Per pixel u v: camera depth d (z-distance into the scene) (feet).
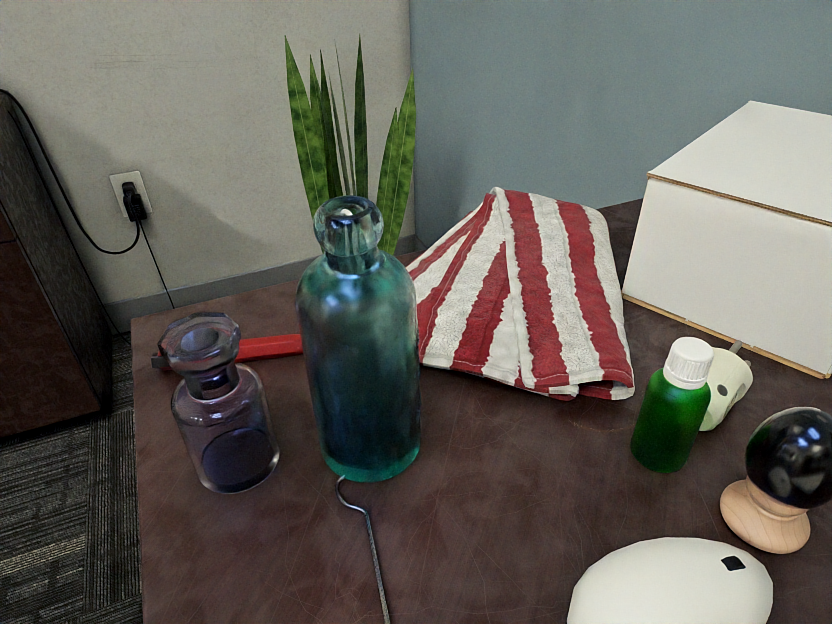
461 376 1.366
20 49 4.015
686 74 2.473
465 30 4.116
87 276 4.739
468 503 1.087
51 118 4.311
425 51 4.816
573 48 3.100
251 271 5.668
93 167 4.606
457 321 1.394
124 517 3.850
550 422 1.246
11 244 3.450
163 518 1.072
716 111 2.383
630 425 1.235
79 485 4.062
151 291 5.374
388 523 1.056
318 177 4.331
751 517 1.002
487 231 1.733
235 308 1.600
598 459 1.164
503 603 0.936
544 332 1.363
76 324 4.263
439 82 4.719
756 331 1.391
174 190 4.955
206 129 4.788
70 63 4.172
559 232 1.660
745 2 2.150
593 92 3.042
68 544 3.698
